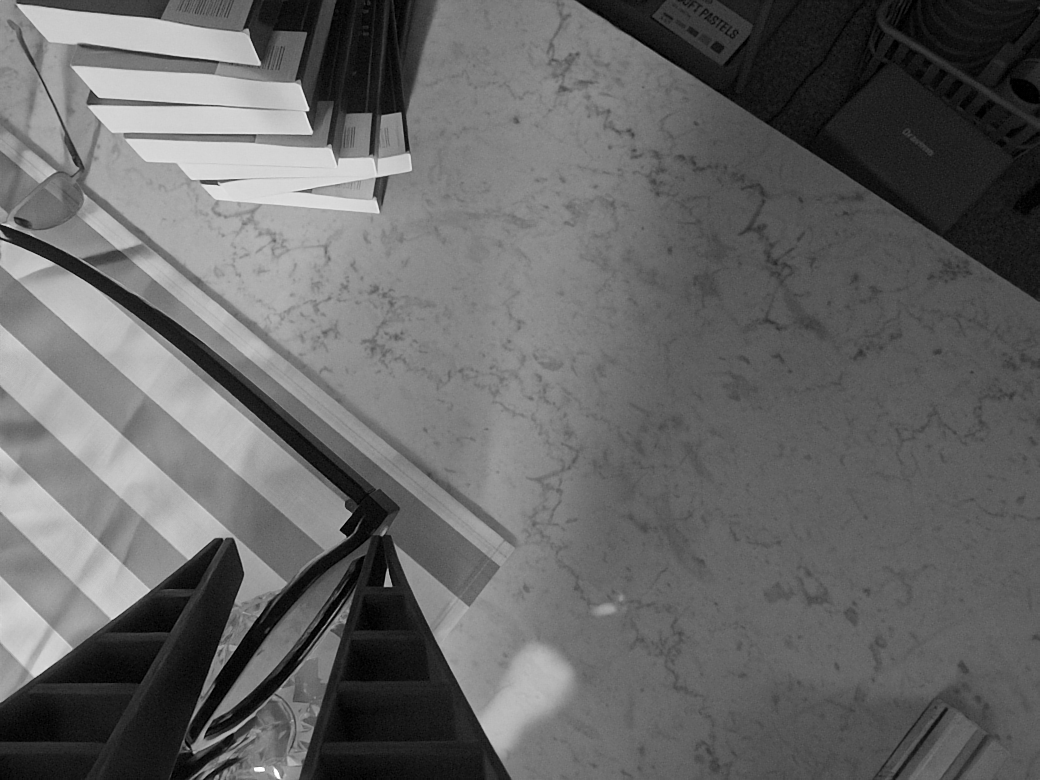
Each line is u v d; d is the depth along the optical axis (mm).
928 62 1105
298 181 440
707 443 427
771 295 434
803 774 398
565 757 413
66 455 471
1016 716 389
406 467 445
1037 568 398
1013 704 390
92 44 341
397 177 471
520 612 426
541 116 465
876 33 1124
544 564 428
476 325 452
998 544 402
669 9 1170
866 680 400
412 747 113
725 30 1155
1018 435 408
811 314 430
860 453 416
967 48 1054
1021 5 950
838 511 414
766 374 428
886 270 428
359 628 140
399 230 466
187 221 484
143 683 125
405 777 115
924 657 399
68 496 467
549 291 449
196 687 142
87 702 125
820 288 431
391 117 429
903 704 397
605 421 435
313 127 372
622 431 433
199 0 314
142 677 139
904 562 406
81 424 473
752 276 437
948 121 1069
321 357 461
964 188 1054
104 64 339
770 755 401
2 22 522
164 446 464
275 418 165
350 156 400
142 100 361
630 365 438
